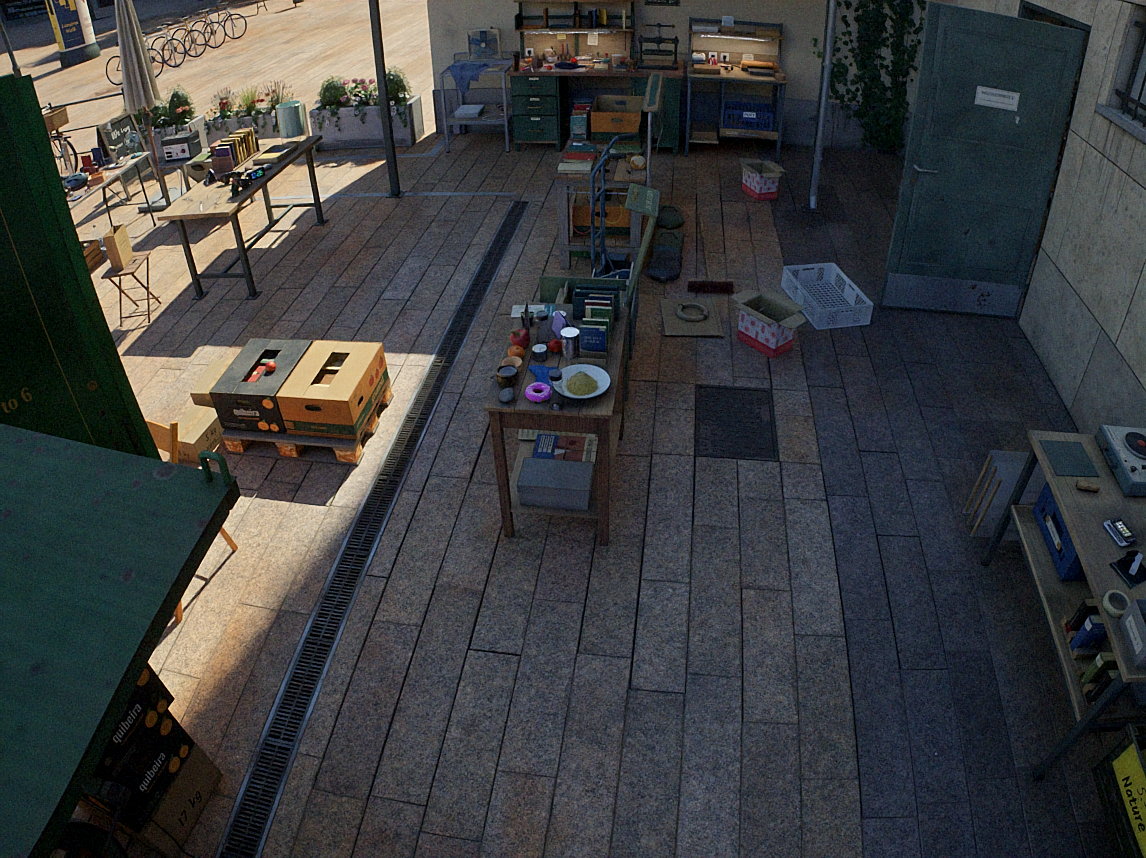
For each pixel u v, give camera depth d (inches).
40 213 51.10
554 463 132.42
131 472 26.69
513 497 132.89
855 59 275.38
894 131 289.93
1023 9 173.53
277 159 212.49
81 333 58.65
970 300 190.57
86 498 25.32
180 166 267.70
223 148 206.86
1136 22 123.51
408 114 298.28
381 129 303.47
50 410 59.22
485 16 285.27
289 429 148.79
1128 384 132.55
